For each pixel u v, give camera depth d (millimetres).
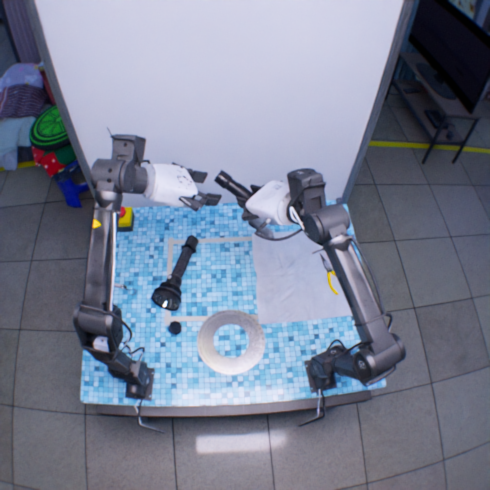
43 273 1943
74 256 2012
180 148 1091
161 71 854
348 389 988
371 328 629
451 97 2174
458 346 1760
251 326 1090
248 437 1532
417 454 1454
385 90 909
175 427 1545
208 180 1223
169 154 1108
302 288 1161
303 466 1454
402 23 726
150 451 1473
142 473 1410
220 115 995
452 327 1823
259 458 1477
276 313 1114
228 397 974
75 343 1737
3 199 2232
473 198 2345
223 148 1105
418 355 1743
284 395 980
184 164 1150
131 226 1236
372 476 1411
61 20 681
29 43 2293
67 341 1739
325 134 1076
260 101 962
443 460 1422
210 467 1447
